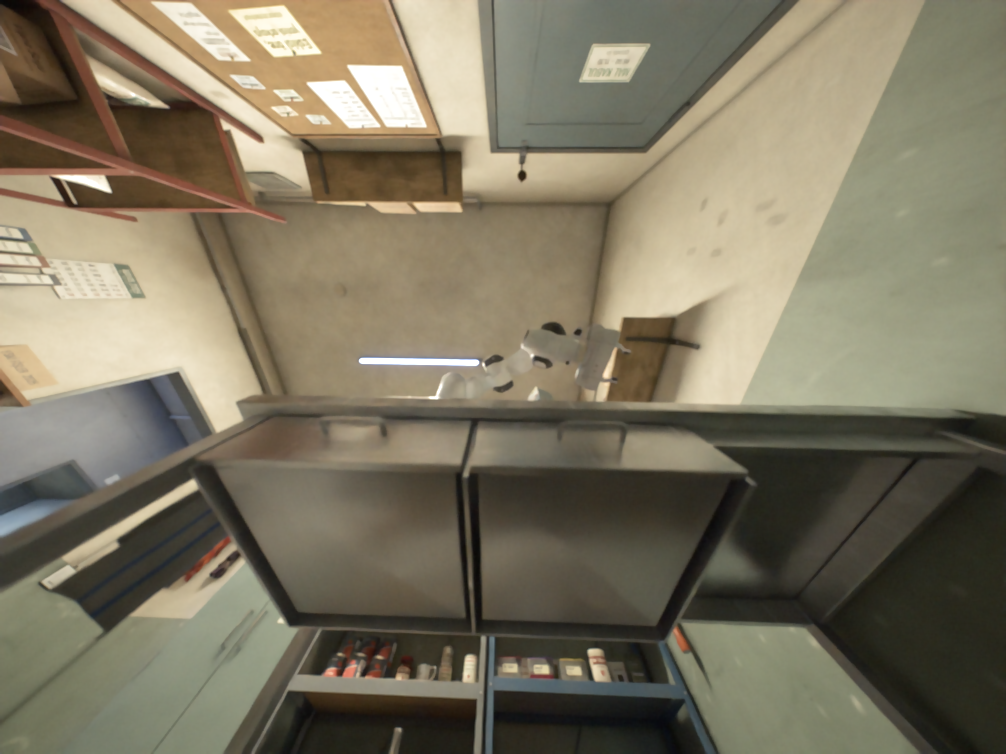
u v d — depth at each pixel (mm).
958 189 449
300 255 2125
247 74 809
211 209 1083
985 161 424
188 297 1832
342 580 451
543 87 850
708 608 626
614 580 429
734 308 878
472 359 2461
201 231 1904
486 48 715
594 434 404
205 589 1694
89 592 305
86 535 257
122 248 1510
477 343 2394
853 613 572
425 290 2212
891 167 527
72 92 678
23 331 1202
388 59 752
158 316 1674
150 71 781
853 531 540
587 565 415
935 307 471
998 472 378
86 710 1200
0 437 1866
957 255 449
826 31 638
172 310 1744
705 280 1005
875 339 545
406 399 466
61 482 3308
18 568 221
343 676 1163
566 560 411
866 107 565
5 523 3078
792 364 700
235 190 1070
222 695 1015
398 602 475
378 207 1490
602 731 1158
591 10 620
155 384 2670
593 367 633
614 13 626
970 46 440
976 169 432
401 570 434
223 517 376
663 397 1252
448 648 1359
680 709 1101
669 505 355
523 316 2281
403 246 2077
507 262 2105
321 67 781
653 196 1365
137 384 2564
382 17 638
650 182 1396
